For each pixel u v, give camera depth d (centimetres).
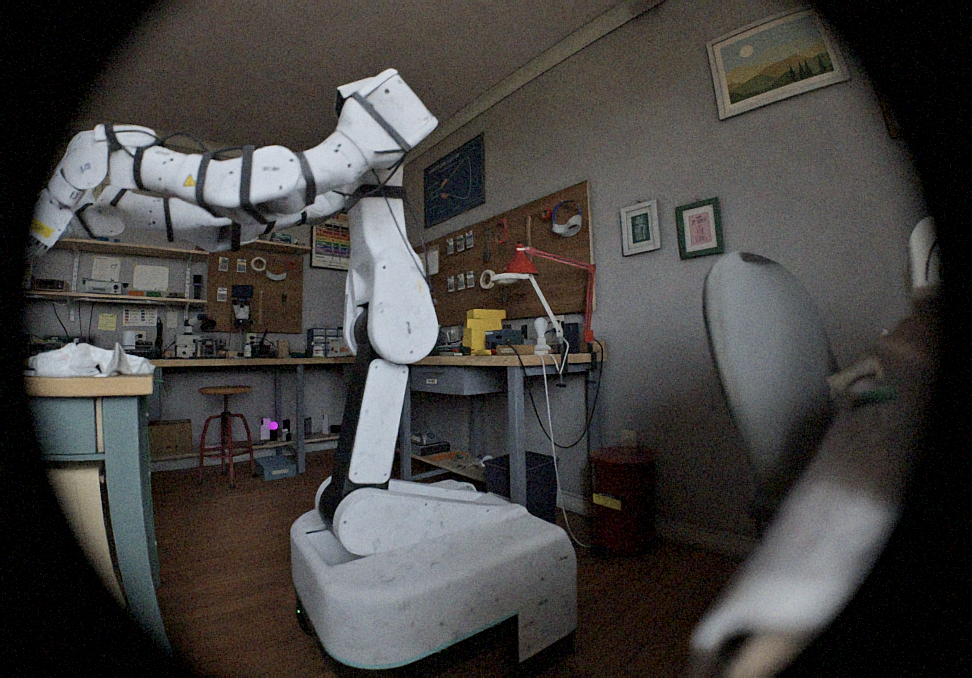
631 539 143.5
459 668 90.4
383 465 86.9
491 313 218.1
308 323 329.4
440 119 275.2
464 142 269.6
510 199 234.1
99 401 63.3
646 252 170.2
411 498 85.9
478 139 257.1
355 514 78.4
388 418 88.5
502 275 164.4
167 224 81.7
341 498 81.4
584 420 190.7
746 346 63.9
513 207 232.0
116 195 76.4
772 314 76.5
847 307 115.5
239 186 61.7
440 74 227.2
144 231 254.4
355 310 98.3
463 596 73.1
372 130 69.3
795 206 127.6
